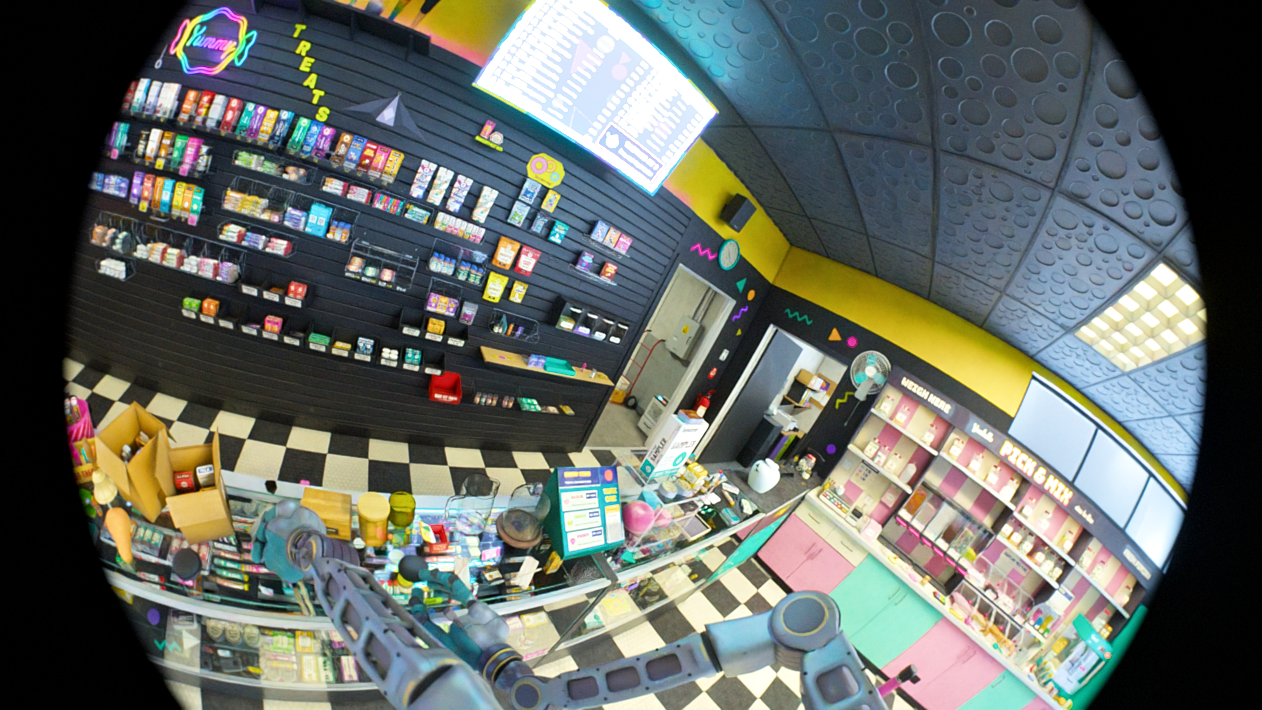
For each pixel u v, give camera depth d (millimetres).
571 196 1921
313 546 259
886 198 1557
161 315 535
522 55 1056
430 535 657
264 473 1004
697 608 1883
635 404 4942
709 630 378
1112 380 618
